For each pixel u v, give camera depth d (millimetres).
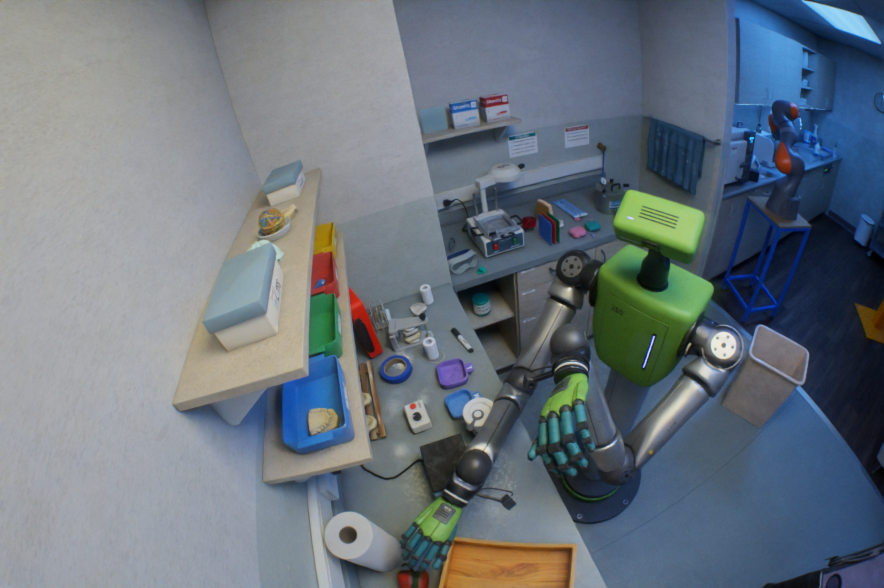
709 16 1114
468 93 1689
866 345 1395
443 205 1967
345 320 872
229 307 422
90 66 257
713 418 1593
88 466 189
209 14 712
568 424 438
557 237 1731
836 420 1171
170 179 518
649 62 1717
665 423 612
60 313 215
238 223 838
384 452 981
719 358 596
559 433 445
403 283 1522
